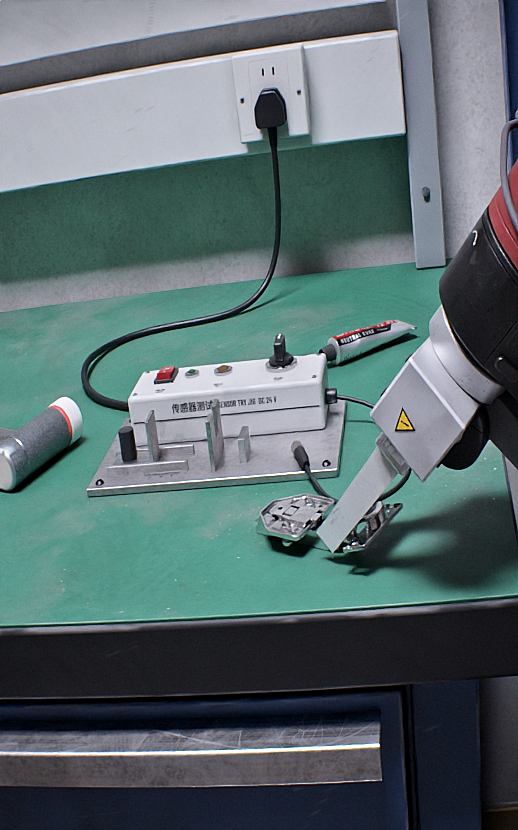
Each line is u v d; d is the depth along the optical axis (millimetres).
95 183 1375
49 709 746
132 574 748
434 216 1267
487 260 595
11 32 1296
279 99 1177
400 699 704
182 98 1252
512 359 603
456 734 725
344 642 675
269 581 713
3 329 1344
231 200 1357
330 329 1145
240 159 1340
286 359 916
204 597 707
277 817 746
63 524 833
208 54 1306
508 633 657
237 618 684
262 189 1348
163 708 731
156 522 813
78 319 1327
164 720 733
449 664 669
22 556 795
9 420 1053
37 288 1429
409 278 1265
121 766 709
